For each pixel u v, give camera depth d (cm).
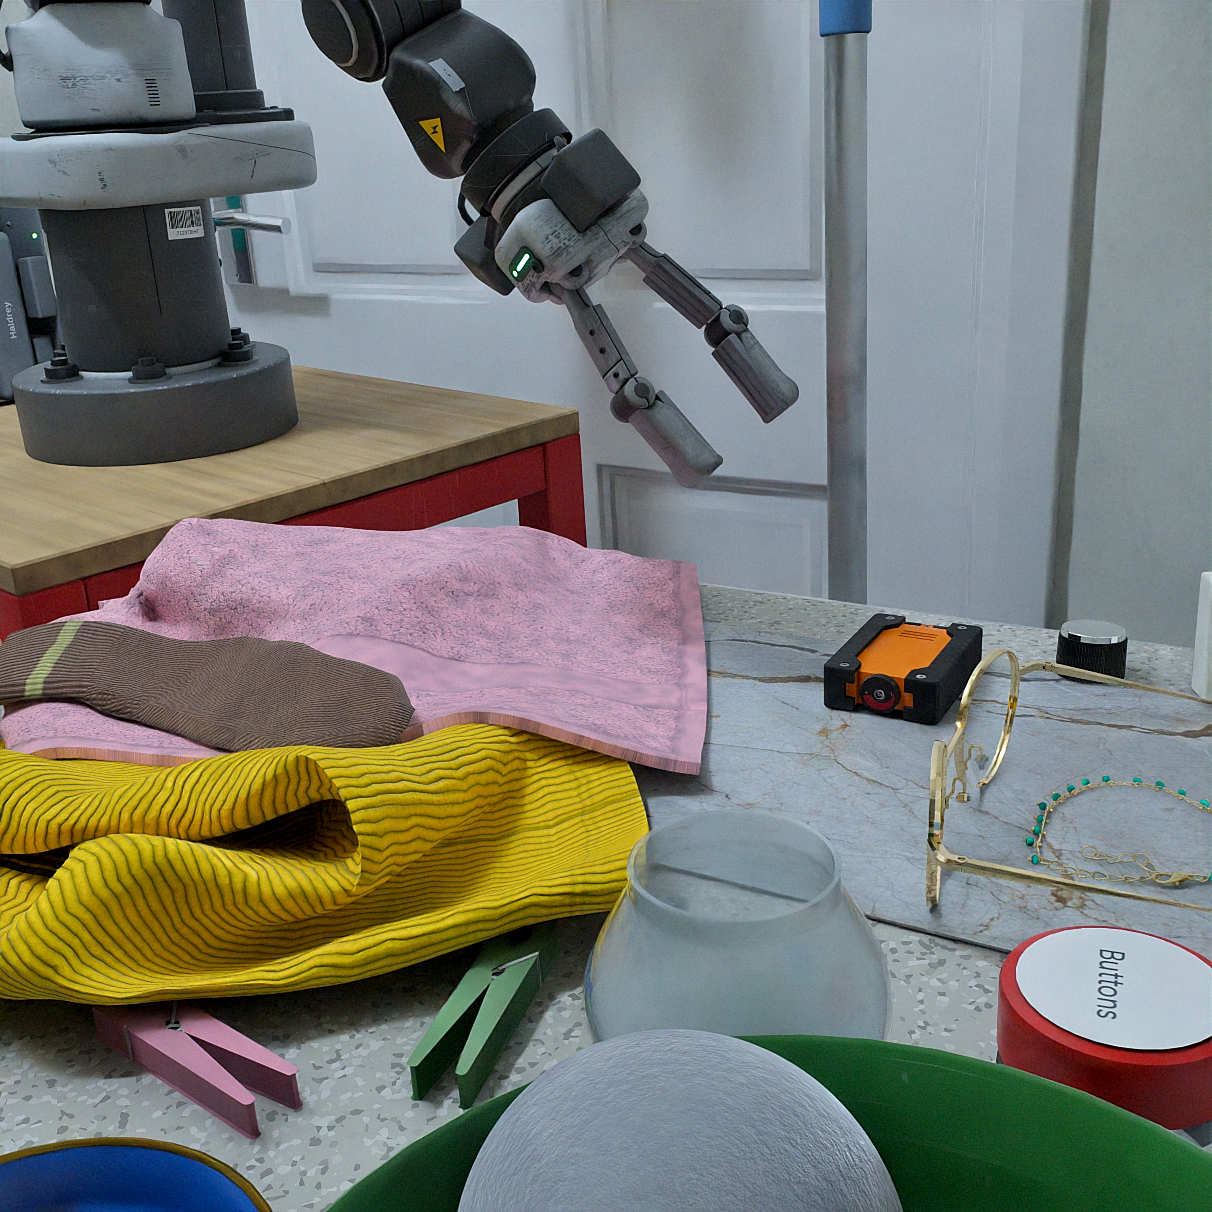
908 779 47.0
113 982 35.7
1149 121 90.1
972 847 42.7
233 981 35.7
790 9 105.8
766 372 54.2
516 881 41.7
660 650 57.7
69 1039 36.7
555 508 91.6
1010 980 28.4
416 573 57.0
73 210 81.8
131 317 83.9
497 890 41.2
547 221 51.1
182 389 82.8
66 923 35.6
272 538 61.9
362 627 54.2
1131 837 42.8
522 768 46.4
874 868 41.9
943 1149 24.4
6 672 54.0
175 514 72.9
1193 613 99.0
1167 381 94.7
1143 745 48.3
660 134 114.3
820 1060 24.8
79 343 85.3
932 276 106.8
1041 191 93.3
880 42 103.1
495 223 57.4
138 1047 35.4
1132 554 99.7
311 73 129.5
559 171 50.2
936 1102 24.4
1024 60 91.3
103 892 36.4
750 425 118.6
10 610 67.8
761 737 50.6
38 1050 36.4
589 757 47.1
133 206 81.9
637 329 121.0
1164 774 46.3
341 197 132.5
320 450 84.5
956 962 37.6
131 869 37.0
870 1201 19.3
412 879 42.5
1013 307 96.7
